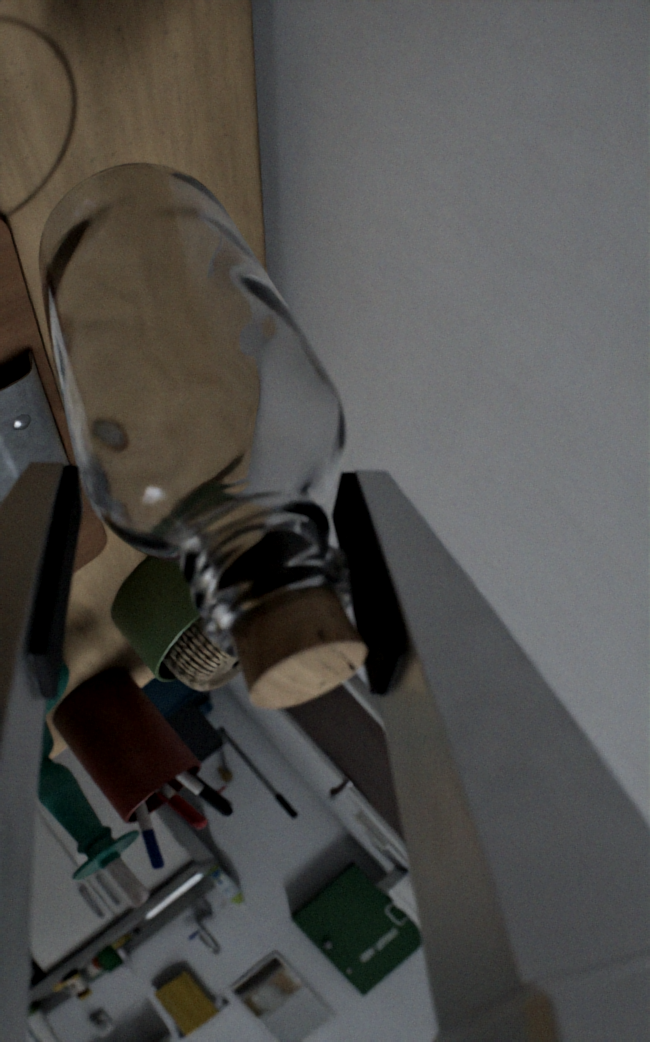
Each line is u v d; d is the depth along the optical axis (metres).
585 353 0.207
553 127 0.160
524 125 0.167
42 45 0.156
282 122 0.247
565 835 0.057
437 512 0.362
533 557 0.311
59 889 2.352
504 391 0.253
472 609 0.080
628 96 0.137
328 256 0.288
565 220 0.179
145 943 2.779
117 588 0.429
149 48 0.179
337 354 0.339
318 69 0.212
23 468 0.266
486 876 0.054
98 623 0.446
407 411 0.321
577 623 0.314
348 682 0.756
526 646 0.374
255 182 0.256
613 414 0.213
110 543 0.384
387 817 1.457
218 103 0.214
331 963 2.751
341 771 1.522
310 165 0.254
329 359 0.349
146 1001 2.668
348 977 2.599
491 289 0.223
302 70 0.218
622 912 0.051
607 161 0.154
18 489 0.088
